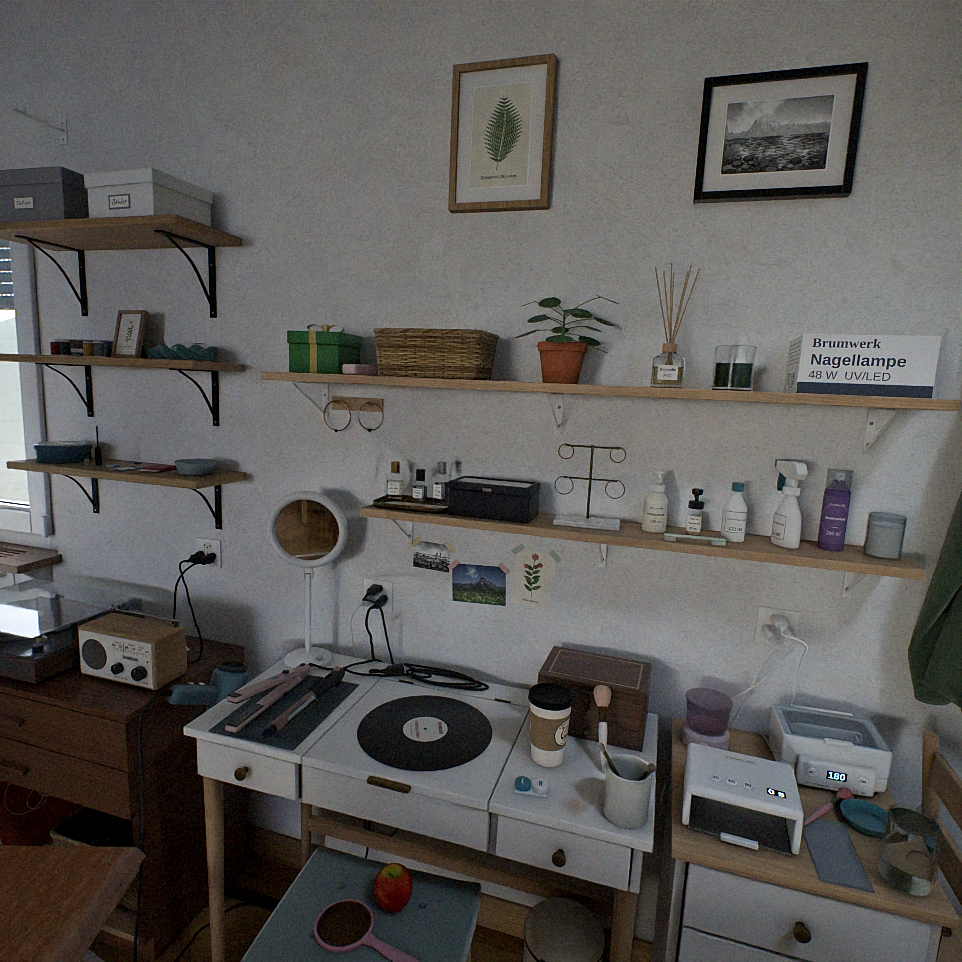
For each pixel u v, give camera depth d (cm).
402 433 161.8
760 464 136.9
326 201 159.0
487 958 164.0
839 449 131.9
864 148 123.0
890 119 121.1
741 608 142.5
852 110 120.7
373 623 172.6
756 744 137.1
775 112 124.9
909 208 122.2
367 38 149.8
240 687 155.1
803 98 123.1
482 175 144.2
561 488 151.1
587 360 145.0
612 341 142.7
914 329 124.8
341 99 154.0
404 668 166.1
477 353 135.8
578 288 143.3
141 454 188.8
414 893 128.2
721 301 134.7
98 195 154.5
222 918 144.9
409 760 125.4
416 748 129.6
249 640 186.4
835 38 121.9
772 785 109.1
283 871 189.9
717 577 143.1
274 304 167.7
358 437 165.8
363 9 149.1
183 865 165.7
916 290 123.8
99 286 184.6
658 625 148.8
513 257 146.8
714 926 105.0
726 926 104.4
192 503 185.6
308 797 127.3
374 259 157.3
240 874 188.1
